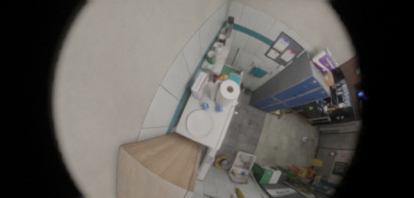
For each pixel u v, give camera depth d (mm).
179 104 656
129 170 170
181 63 440
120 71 148
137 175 169
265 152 1971
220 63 804
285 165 1822
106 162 125
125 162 176
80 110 60
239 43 1166
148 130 354
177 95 559
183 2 207
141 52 188
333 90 1226
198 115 646
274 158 1912
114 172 151
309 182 873
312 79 567
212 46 856
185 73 544
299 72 749
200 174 1113
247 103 2285
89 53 55
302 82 709
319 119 1638
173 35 278
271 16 563
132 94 215
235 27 934
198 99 681
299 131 2079
